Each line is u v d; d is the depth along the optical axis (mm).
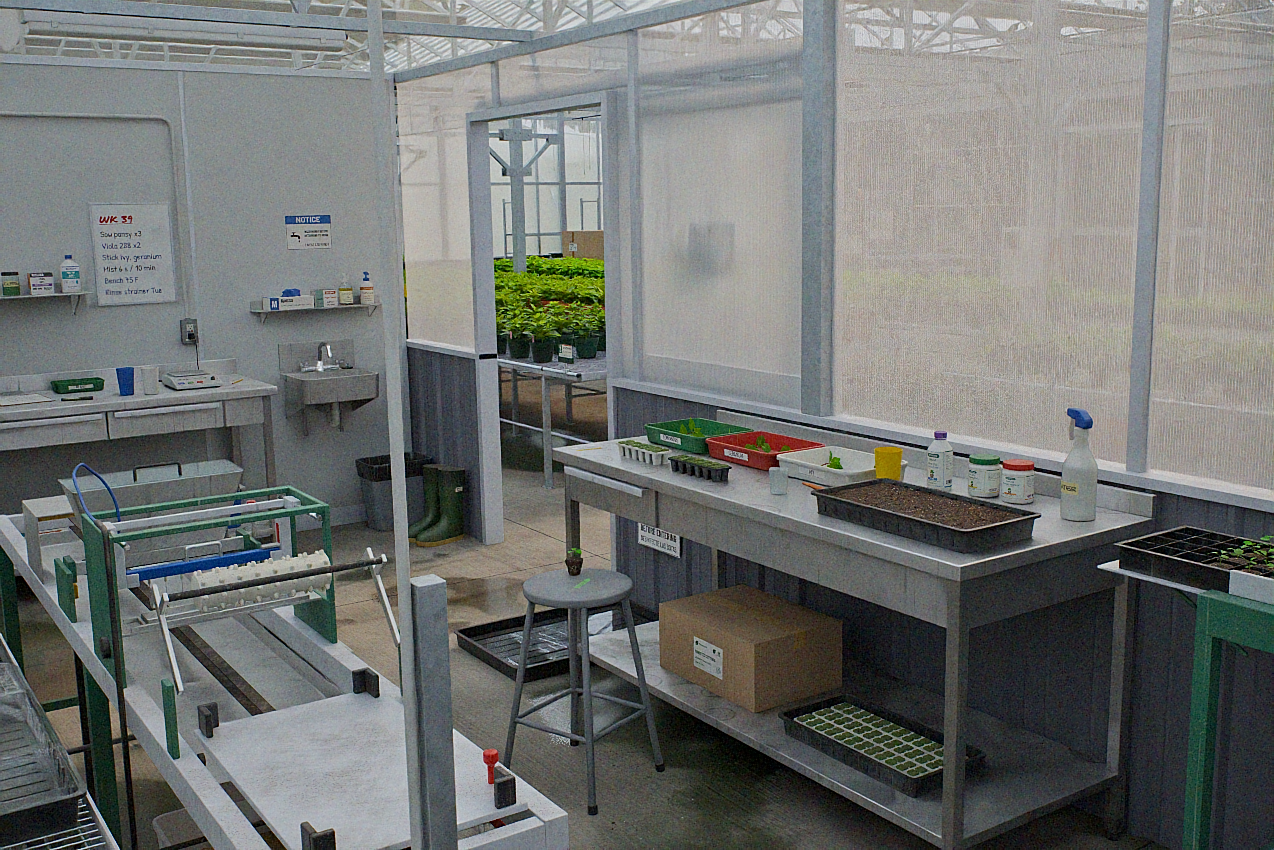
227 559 2664
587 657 3617
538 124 20562
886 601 3128
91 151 6083
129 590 3418
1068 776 3360
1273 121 2954
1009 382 3681
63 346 6129
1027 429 3646
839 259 4215
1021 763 3443
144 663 2855
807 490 3648
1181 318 3204
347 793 1934
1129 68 3248
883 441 4095
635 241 5170
